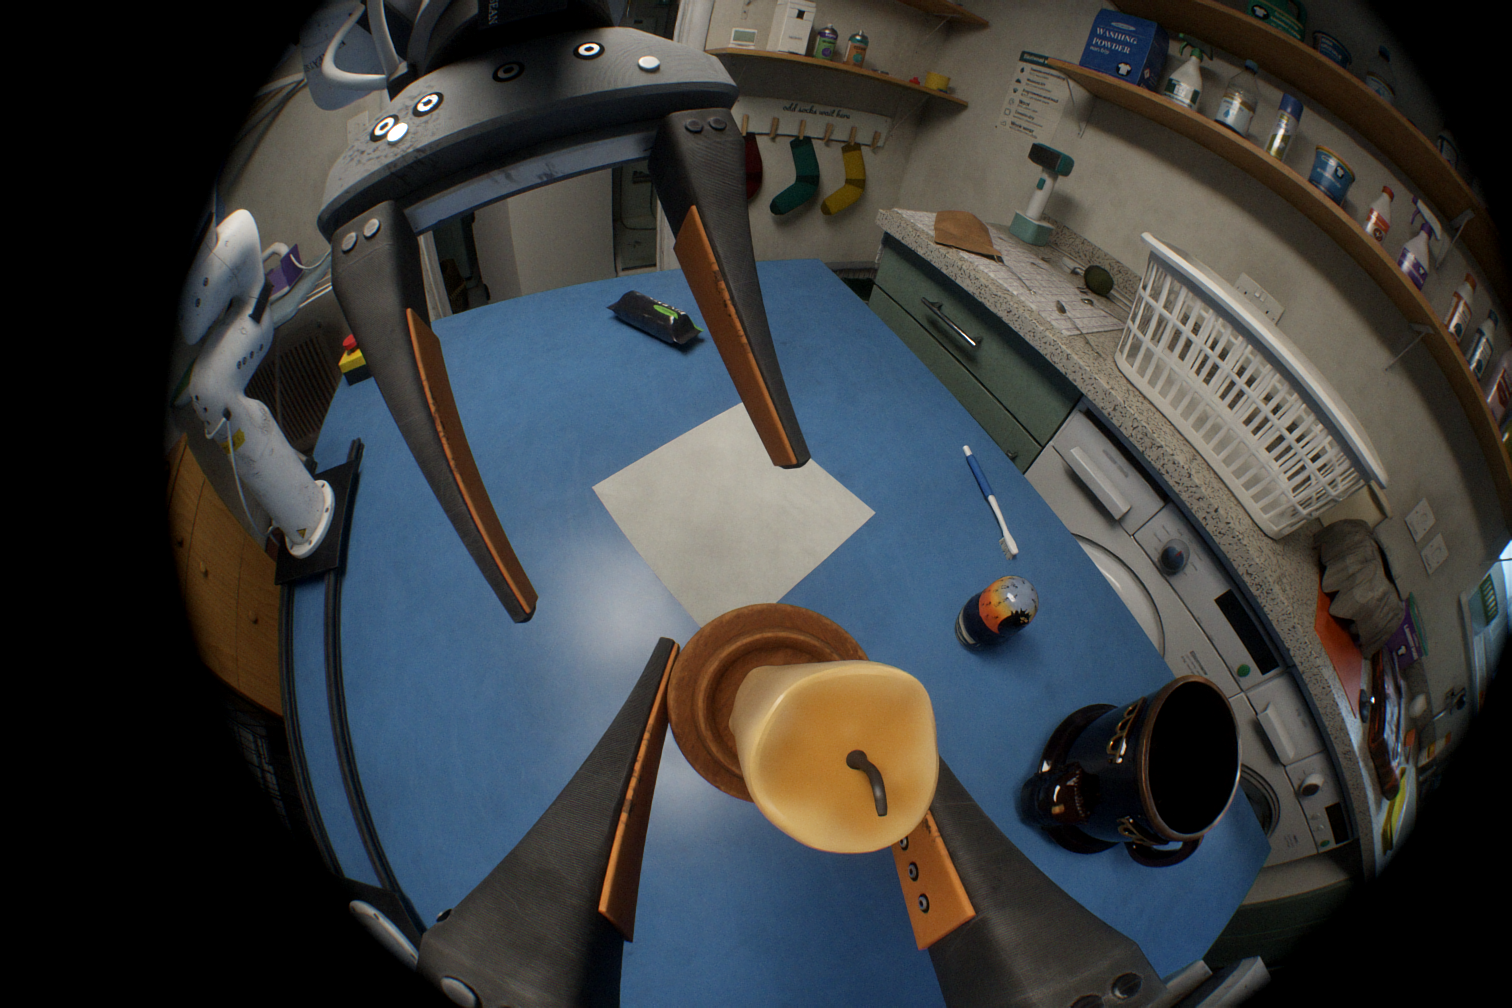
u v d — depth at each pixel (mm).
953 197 1416
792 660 71
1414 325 264
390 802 116
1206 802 190
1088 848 238
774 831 262
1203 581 490
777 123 1154
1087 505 676
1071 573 526
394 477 357
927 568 490
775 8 843
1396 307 318
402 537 317
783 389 92
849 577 461
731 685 65
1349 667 263
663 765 281
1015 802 308
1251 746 375
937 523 539
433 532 341
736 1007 108
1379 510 361
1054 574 520
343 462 326
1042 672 419
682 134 78
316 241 430
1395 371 358
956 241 783
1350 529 348
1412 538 320
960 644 430
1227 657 446
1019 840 276
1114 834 205
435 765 182
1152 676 428
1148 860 182
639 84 68
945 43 1143
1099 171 927
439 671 250
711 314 94
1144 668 436
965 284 739
